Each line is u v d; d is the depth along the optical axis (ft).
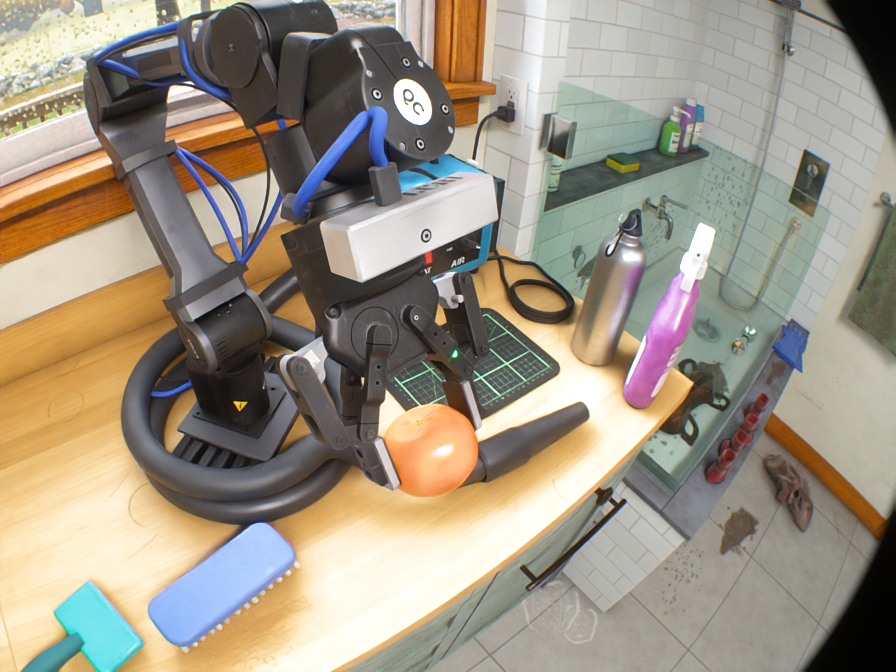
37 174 1.918
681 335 1.771
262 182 2.566
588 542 3.777
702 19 4.013
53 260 2.098
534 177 3.159
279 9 0.771
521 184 3.189
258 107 0.850
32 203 1.769
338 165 0.777
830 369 4.168
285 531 1.669
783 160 4.025
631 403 2.056
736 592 3.646
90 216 2.060
